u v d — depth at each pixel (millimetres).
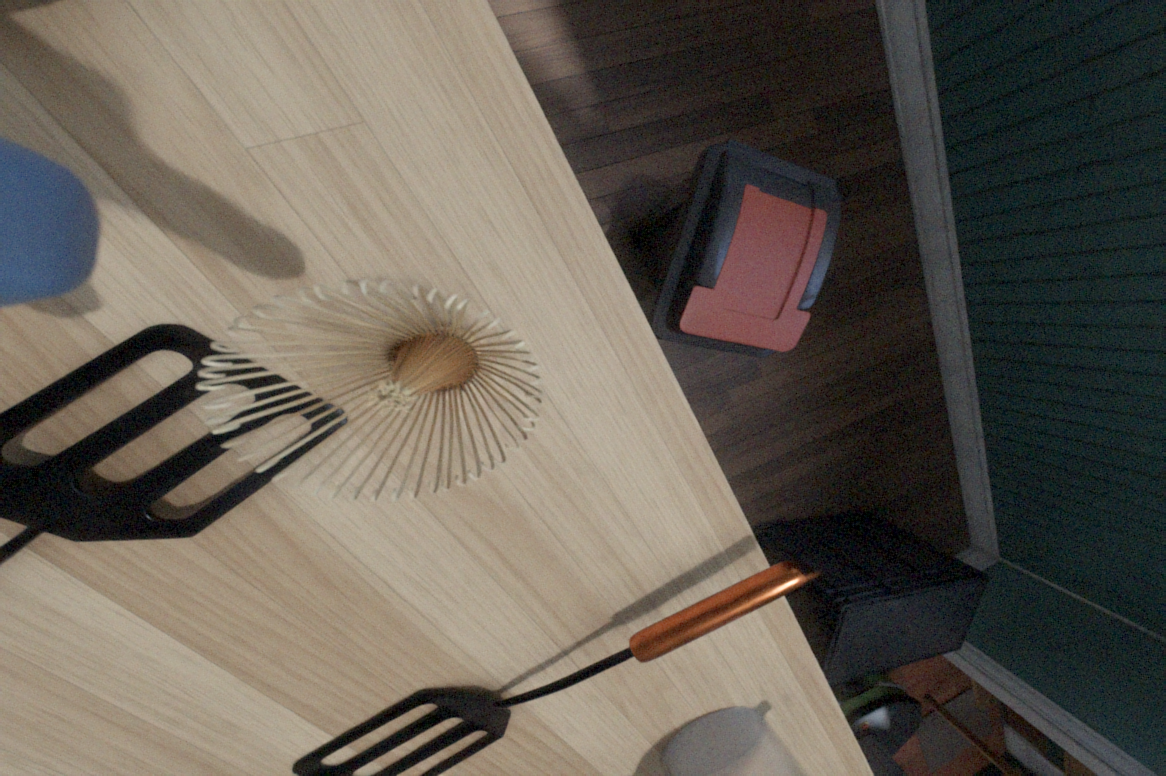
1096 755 1165
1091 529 1356
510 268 178
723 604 230
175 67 132
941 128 1079
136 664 181
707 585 271
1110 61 783
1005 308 1195
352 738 222
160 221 141
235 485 163
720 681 304
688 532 252
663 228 806
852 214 1200
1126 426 1103
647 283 816
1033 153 952
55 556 161
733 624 290
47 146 129
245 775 213
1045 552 1569
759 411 1312
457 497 202
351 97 146
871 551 1327
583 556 235
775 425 1348
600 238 186
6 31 120
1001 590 1681
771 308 636
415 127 154
